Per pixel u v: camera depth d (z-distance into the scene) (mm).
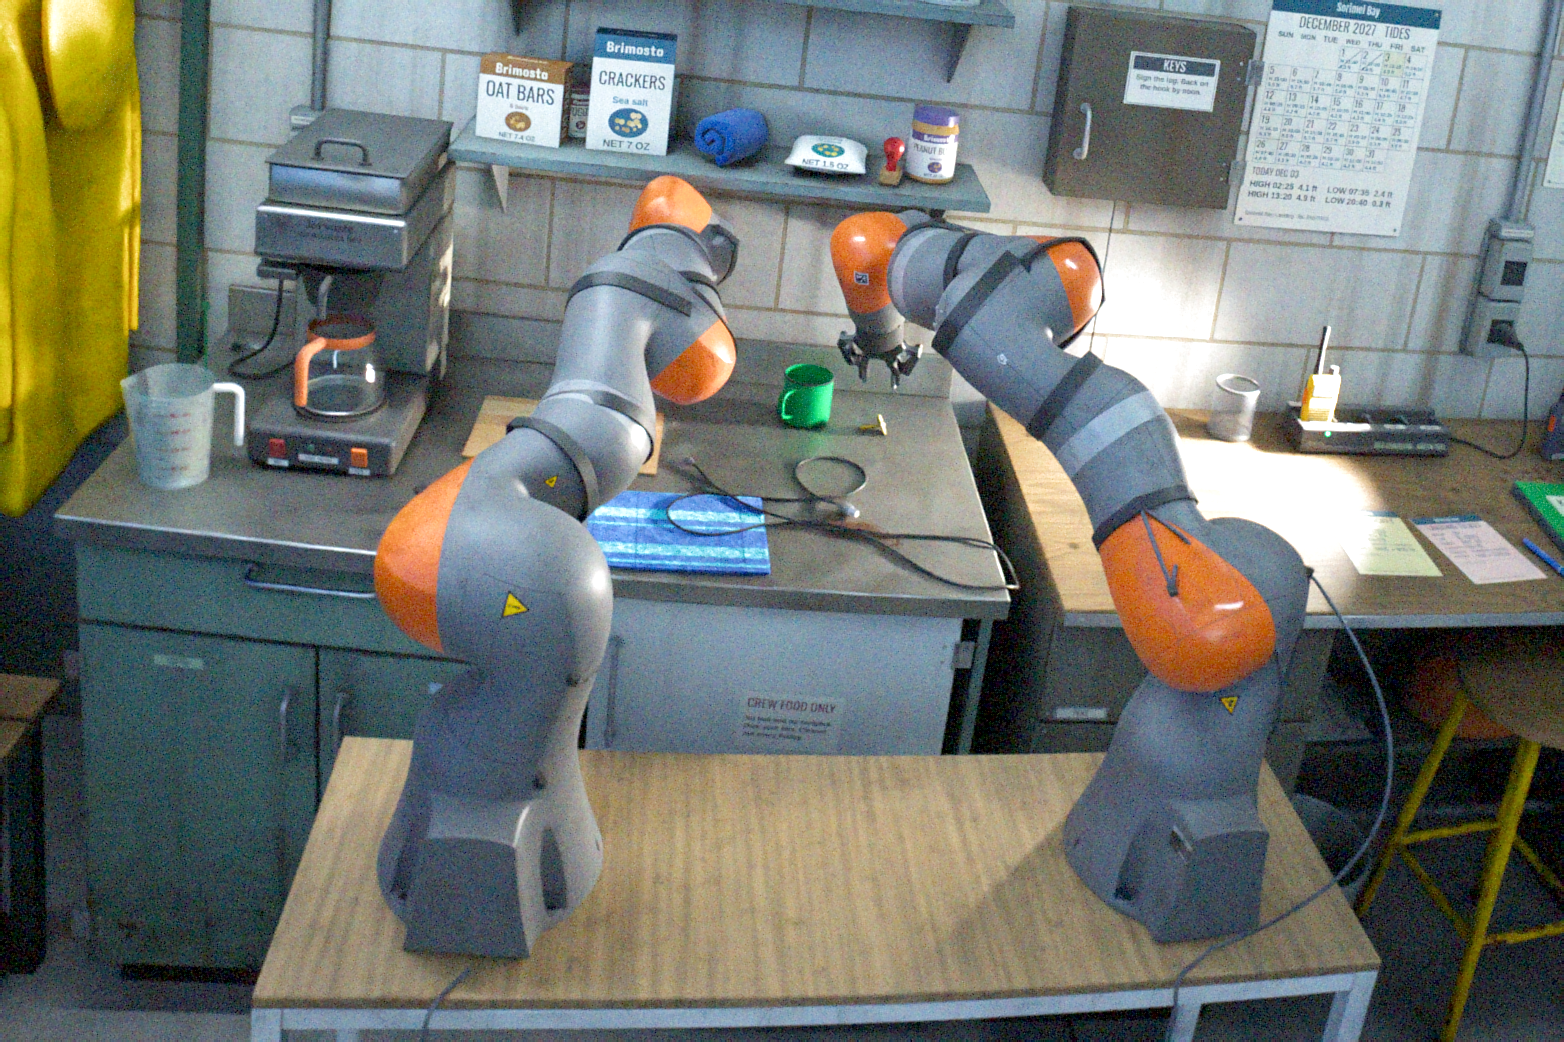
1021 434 2322
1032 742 1878
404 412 1948
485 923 1218
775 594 1765
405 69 2246
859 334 2072
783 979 1253
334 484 1839
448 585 1223
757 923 1321
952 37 2343
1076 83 2291
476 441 2022
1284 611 1372
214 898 1800
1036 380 1526
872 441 2228
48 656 2346
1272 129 2434
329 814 1374
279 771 1776
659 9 2279
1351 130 2453
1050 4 2353
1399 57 2440
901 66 2342
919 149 2223
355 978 1178
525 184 2302
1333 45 2421
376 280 1897
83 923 1784
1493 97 2482
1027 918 1371
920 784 1570
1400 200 2489
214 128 2224
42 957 1877
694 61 2300
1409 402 2570
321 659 1754
